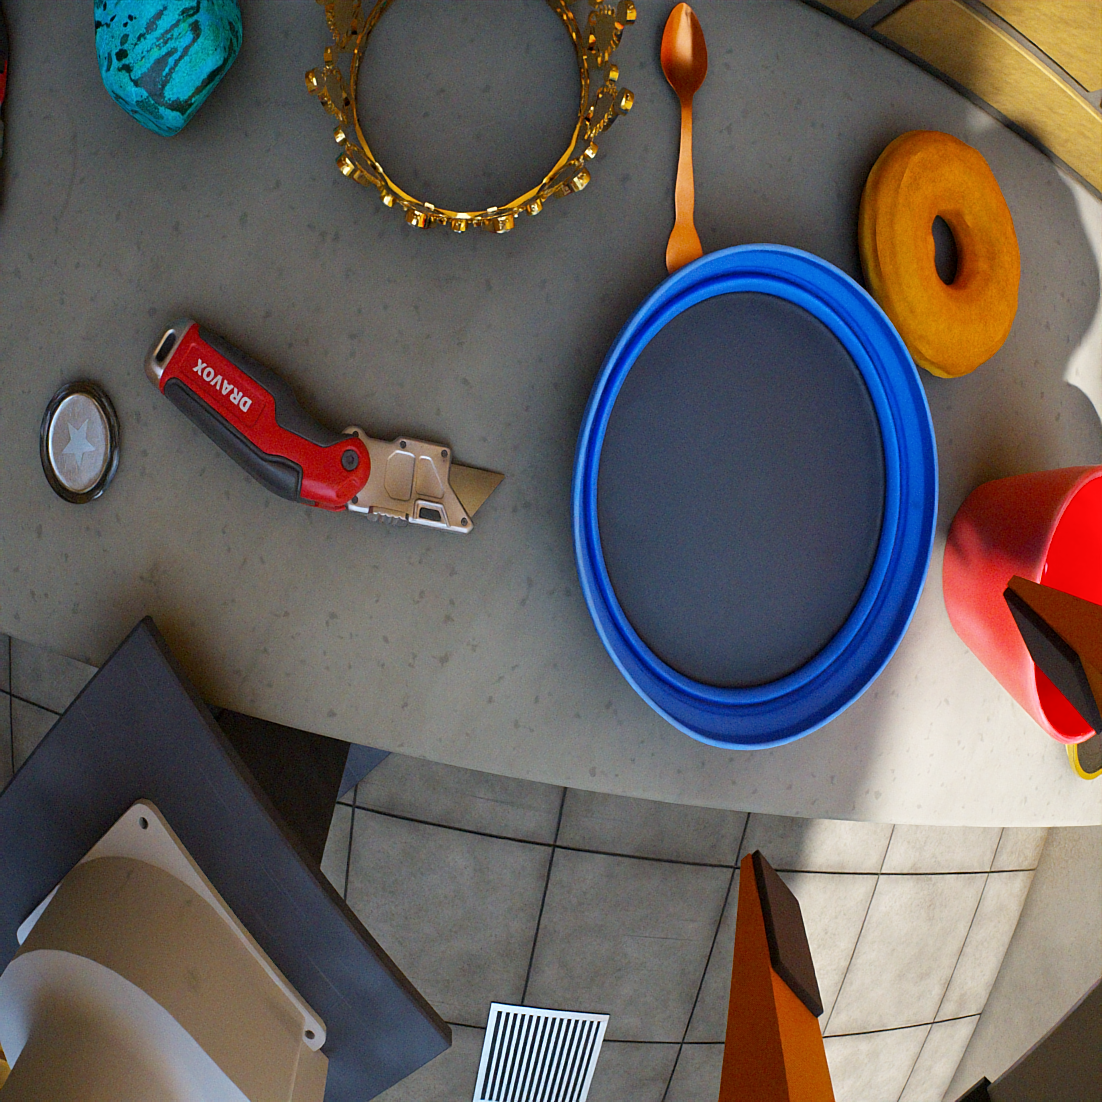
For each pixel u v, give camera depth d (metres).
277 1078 0.268
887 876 1.186
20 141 0.288
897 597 0.348
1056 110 0.302
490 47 0.312
